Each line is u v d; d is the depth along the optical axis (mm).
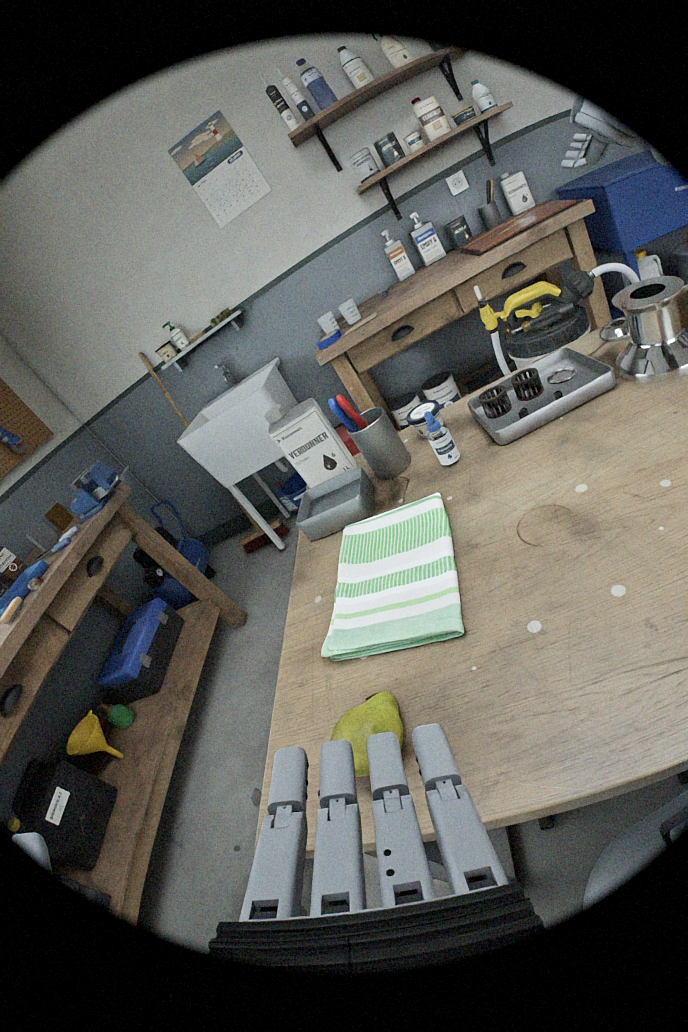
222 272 1959
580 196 1522
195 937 980
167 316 2077
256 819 1226
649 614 334
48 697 1586
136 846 1099
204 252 1903
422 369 2238
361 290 2010
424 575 504
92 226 1810
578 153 630
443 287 1512
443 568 494
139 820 1148
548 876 752
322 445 782
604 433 525
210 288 2002
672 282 494
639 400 531
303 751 168
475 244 1598
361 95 1402
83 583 1371
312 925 79
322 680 482
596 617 360
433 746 157
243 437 1943
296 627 578
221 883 1105
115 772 1365
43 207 1734
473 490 589
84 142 1575
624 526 411
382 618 488
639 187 1306
